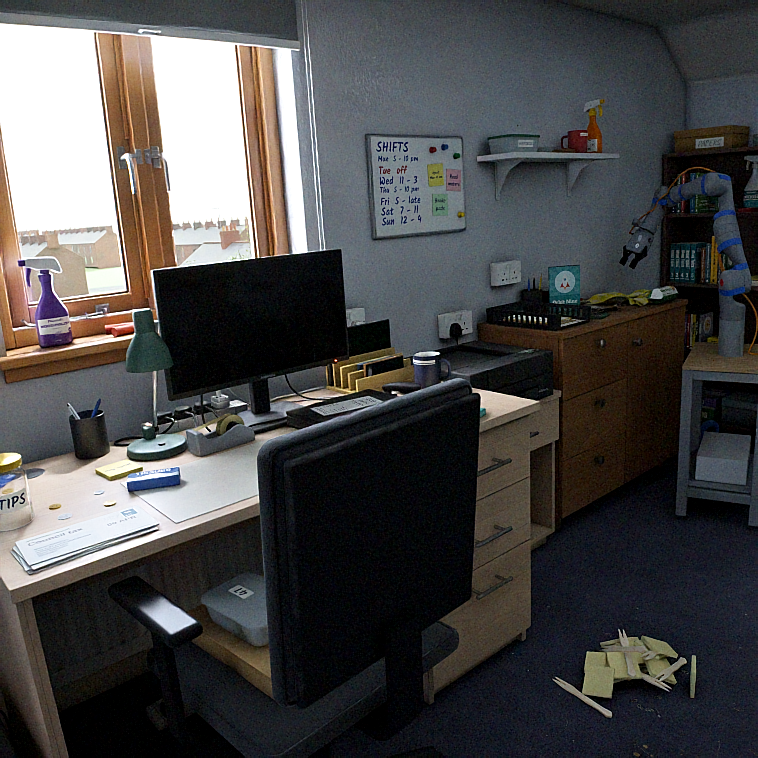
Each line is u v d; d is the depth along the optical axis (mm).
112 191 1884
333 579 980
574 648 1970
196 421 1795
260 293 1744
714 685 1767
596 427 2647
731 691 1739
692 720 1653
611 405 2697
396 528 1056
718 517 2693
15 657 1233
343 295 1915
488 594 1847
